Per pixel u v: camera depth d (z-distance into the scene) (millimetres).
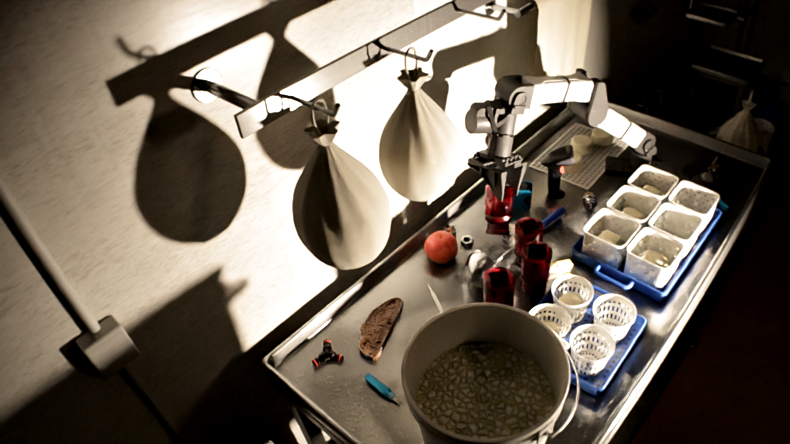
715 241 1403
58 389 926
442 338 1029
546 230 1501
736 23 2722
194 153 959
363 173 887
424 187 1010
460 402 971
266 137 1064
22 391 871
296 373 1247
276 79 1024
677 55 2593
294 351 1290
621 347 1197
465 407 962
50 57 710
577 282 1268
